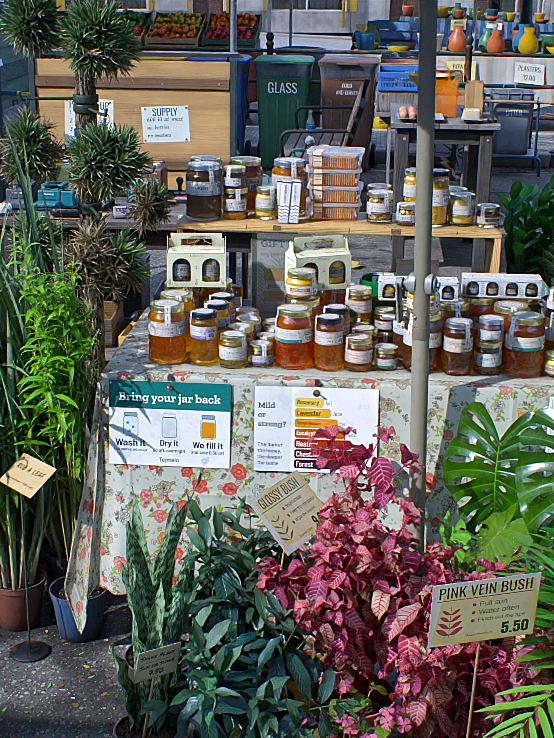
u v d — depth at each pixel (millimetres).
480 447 2873
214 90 5248
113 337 5072
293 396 3006
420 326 2843
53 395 2962
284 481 2886
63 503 3323
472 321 3035
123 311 5788
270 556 2822
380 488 2773
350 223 3332
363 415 3007
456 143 6951
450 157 9679
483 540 2779
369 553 2586
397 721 2445
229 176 3318
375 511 3065
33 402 3159
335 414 3010
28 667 3157
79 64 3139
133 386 3036
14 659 3189
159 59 10276
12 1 3246
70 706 2996
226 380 3023
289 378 3025
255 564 2706
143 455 3066
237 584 2780
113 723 2932
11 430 3164
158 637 2674
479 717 2572
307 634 2603
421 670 2482
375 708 2722
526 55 10661
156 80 5246
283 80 10263
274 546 2964
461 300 3163
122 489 3087
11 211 4830
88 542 3149
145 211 3380
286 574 2685
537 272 3405
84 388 3123
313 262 3210
